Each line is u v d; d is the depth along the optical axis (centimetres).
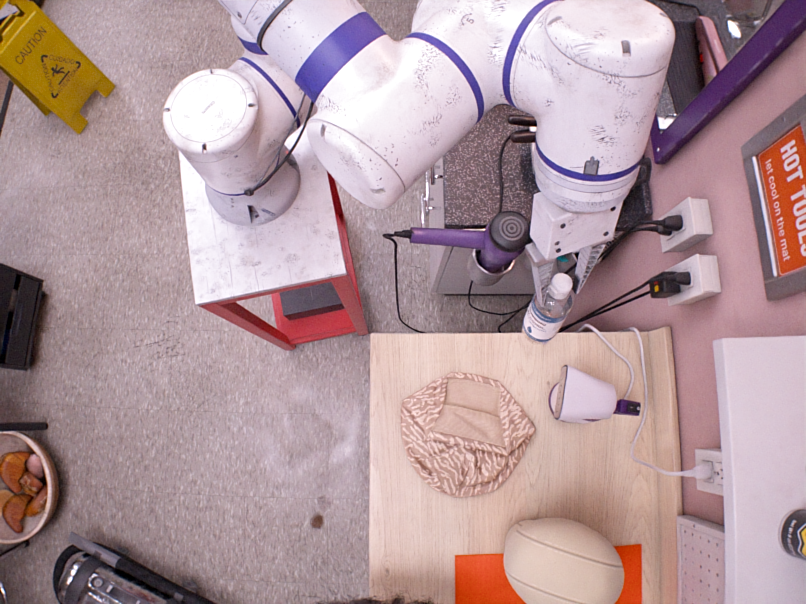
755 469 48.2
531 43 39.0
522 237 95.7
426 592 92.0
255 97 78.8
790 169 63.4
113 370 185.6
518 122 103.8
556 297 65.3
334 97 40.2
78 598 143.1
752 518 47.1
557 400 84.8
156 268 194.8
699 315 87.8
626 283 118.4
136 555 170.7
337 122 38.7
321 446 181.7
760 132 68.4
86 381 184.3
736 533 46.8
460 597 91.5
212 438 181.2
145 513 174.3
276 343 165.9
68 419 180.9
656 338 100.3
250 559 172.0
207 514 175.1
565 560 68.0
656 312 103.8
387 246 198.8
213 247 102.2
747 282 74.3
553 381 101.5
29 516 162.2
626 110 37.3
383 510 95.3
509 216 96.6
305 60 39.3
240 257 101.9
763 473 48.2
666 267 99.7
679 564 84.3
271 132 83.6
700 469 75.9
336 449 181.6
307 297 168.2
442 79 40.0
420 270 196.9
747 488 47.8
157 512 174.6
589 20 35.8
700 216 83.9
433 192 172.4
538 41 38.6
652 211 105.4
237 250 102.2
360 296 194.2
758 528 46.9
